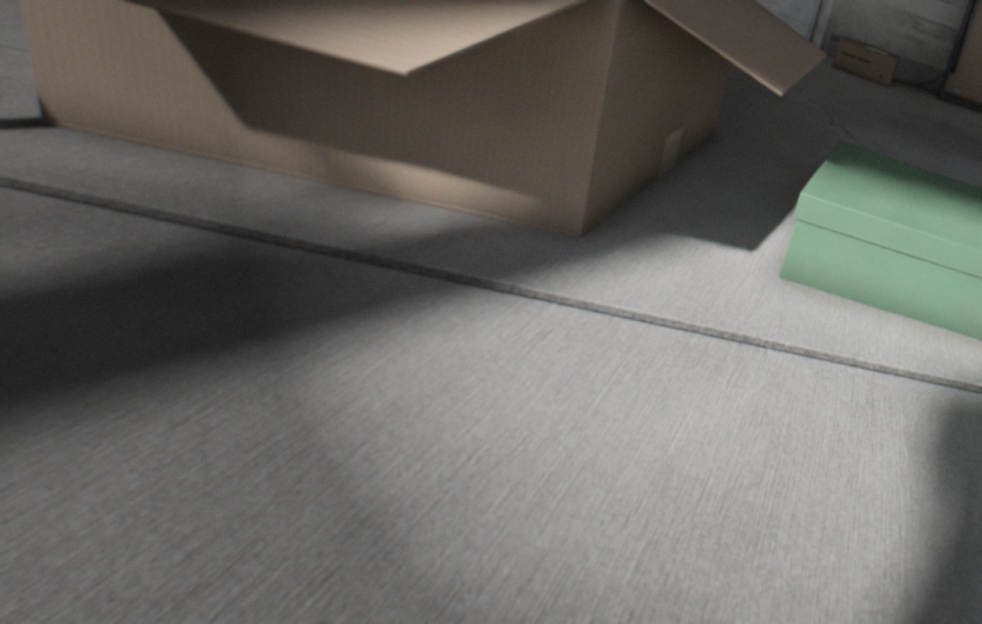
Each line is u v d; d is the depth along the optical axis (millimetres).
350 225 344
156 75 336
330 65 348
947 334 465
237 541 185
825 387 353
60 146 324
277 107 352
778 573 235
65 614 157
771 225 545
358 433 230
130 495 187
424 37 233
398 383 257
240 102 348
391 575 190
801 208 433
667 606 209
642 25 405
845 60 1745
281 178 364
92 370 218
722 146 712
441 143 375
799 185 675
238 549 183
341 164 370
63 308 237
